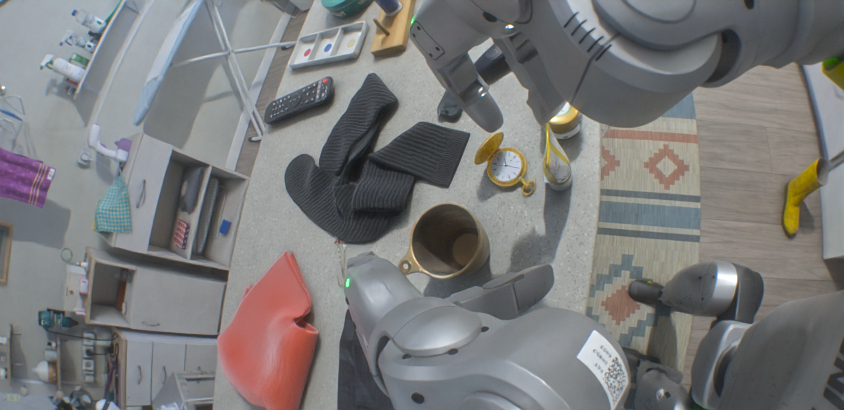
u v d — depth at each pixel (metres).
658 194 1.029
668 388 0.428
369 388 0.400
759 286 0.340
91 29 1.186
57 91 1.180
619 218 1.088
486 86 0.253
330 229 0.500
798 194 0.649
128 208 1.392
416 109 0.487
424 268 0.351
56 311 1.212
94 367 1.386
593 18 0.074
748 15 0.056
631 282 1.009
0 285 0.913
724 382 0.274
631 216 1.067
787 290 0.670
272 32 2.505
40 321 1.041
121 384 1.234
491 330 0.131
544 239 0.357
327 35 0.647
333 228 0.497
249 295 0.546
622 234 1.070
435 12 0.159
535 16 0.098
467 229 0.403
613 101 0.087
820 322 0.114
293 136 0.613
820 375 0.093
